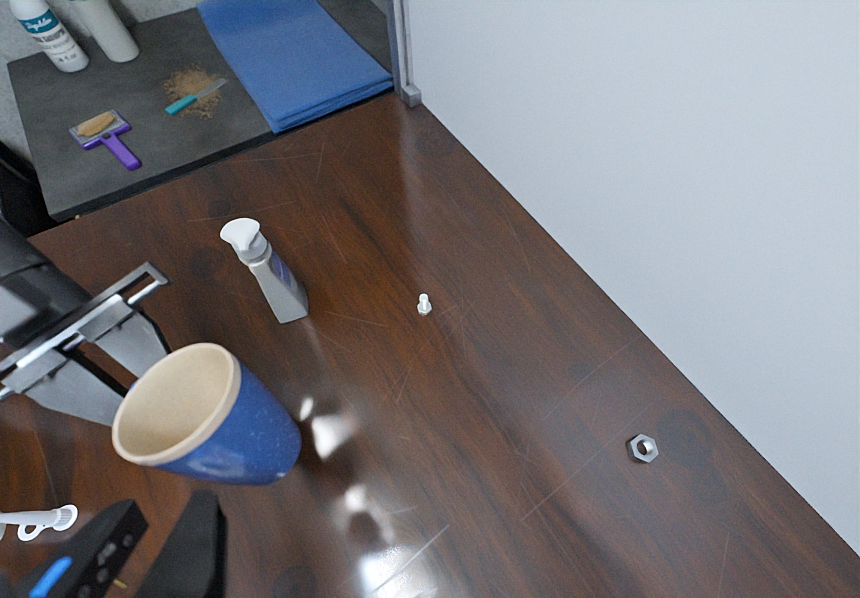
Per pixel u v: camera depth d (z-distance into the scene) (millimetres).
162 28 1038
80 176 808
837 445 410
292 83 911
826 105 286
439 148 744
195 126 877
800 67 288
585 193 538
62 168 817
